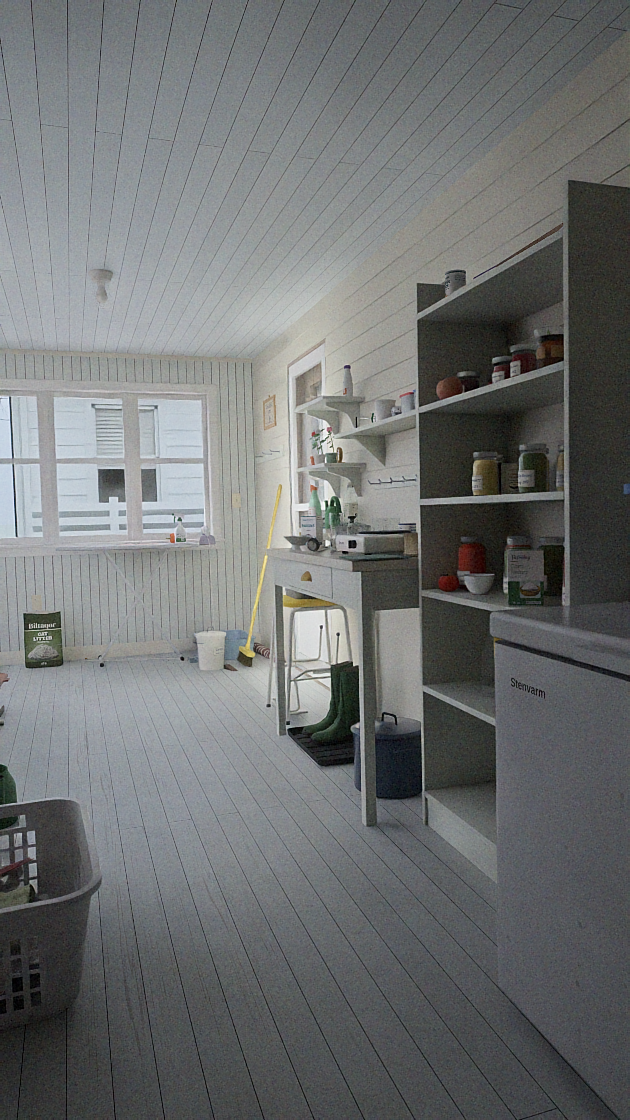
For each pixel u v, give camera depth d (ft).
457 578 7.886
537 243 5.942
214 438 19.388
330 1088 4.562
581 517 5.739
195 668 17.219
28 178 8.956
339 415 13.611
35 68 6.775
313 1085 4.589
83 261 11.896
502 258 8.389
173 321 15.693
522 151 7.929
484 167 8.664
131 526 19.193
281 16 6.148
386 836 8.080
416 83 7.161
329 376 14.043
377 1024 5.121
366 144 8.328
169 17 6.127
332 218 10.401
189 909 6.678
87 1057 4.874
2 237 10.804
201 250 11.531
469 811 7.712
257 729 12.216
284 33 6.367
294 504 16.608
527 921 4.894
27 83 7.005
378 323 11.737
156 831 8.351
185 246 11.344
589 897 4.281
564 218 5.613
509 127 8.031
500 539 8.455
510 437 8.372
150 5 5.978
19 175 8.872
